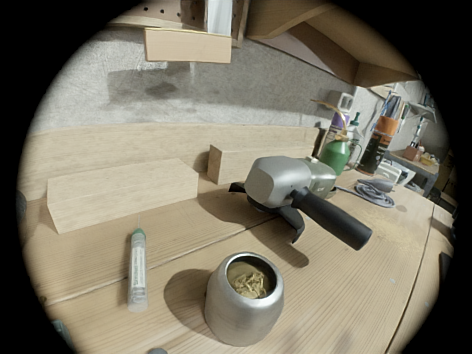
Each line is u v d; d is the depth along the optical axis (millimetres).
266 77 425
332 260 257
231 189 330
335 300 204
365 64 590
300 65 466
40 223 214
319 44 449
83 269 180
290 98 508
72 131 241
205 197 336
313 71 506
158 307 167
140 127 300
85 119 262
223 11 239
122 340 137
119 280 183
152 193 271
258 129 463
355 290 219
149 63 276
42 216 225
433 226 403
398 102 931
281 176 234
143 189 259
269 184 237
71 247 198
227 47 269
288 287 210
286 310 186
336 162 532
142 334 145
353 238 195
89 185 229
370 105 858
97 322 143
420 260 286
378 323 183
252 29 322
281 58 420
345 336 169
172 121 351
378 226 356
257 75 408
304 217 337
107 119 282
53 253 185
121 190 238
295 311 187
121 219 253
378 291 221
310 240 286
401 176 948
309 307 192
